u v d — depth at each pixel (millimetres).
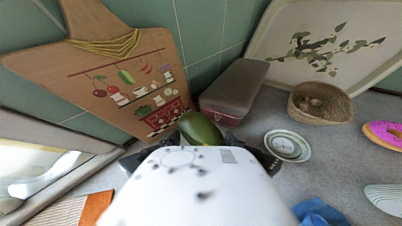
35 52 89
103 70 126
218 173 73
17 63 86
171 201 53
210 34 254
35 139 133
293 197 196
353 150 255
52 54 95
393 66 271
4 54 84
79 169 208
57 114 140
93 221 174
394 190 169
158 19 159
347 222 167
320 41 318
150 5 143
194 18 200
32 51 88
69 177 199
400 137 265
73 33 98
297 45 345
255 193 60
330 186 207
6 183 180
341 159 241
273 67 403
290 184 210
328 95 343
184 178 68
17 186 190
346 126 301
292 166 232
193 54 252
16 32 90
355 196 197
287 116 326
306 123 299
